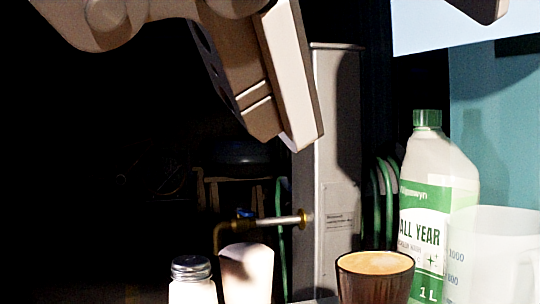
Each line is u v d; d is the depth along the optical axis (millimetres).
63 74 6473
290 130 87
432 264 487
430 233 490
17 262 3378
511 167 498
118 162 6811
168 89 6945
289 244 4097
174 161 7050
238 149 3924
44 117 6437
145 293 2923
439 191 478
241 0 60
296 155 1108
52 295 2765
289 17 68
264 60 77
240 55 73
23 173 6395
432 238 488
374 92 3122
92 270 3332
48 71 6401
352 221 1030
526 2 268
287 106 81
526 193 472
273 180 5525
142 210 5617
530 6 264
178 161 6510
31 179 6383
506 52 493
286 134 92
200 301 411
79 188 6665
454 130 608
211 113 7156
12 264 3315
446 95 22919
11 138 6304
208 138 4454
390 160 1089
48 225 4706
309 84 80
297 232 1120
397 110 2851
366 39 3183
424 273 499
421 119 521
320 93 989
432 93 23114
